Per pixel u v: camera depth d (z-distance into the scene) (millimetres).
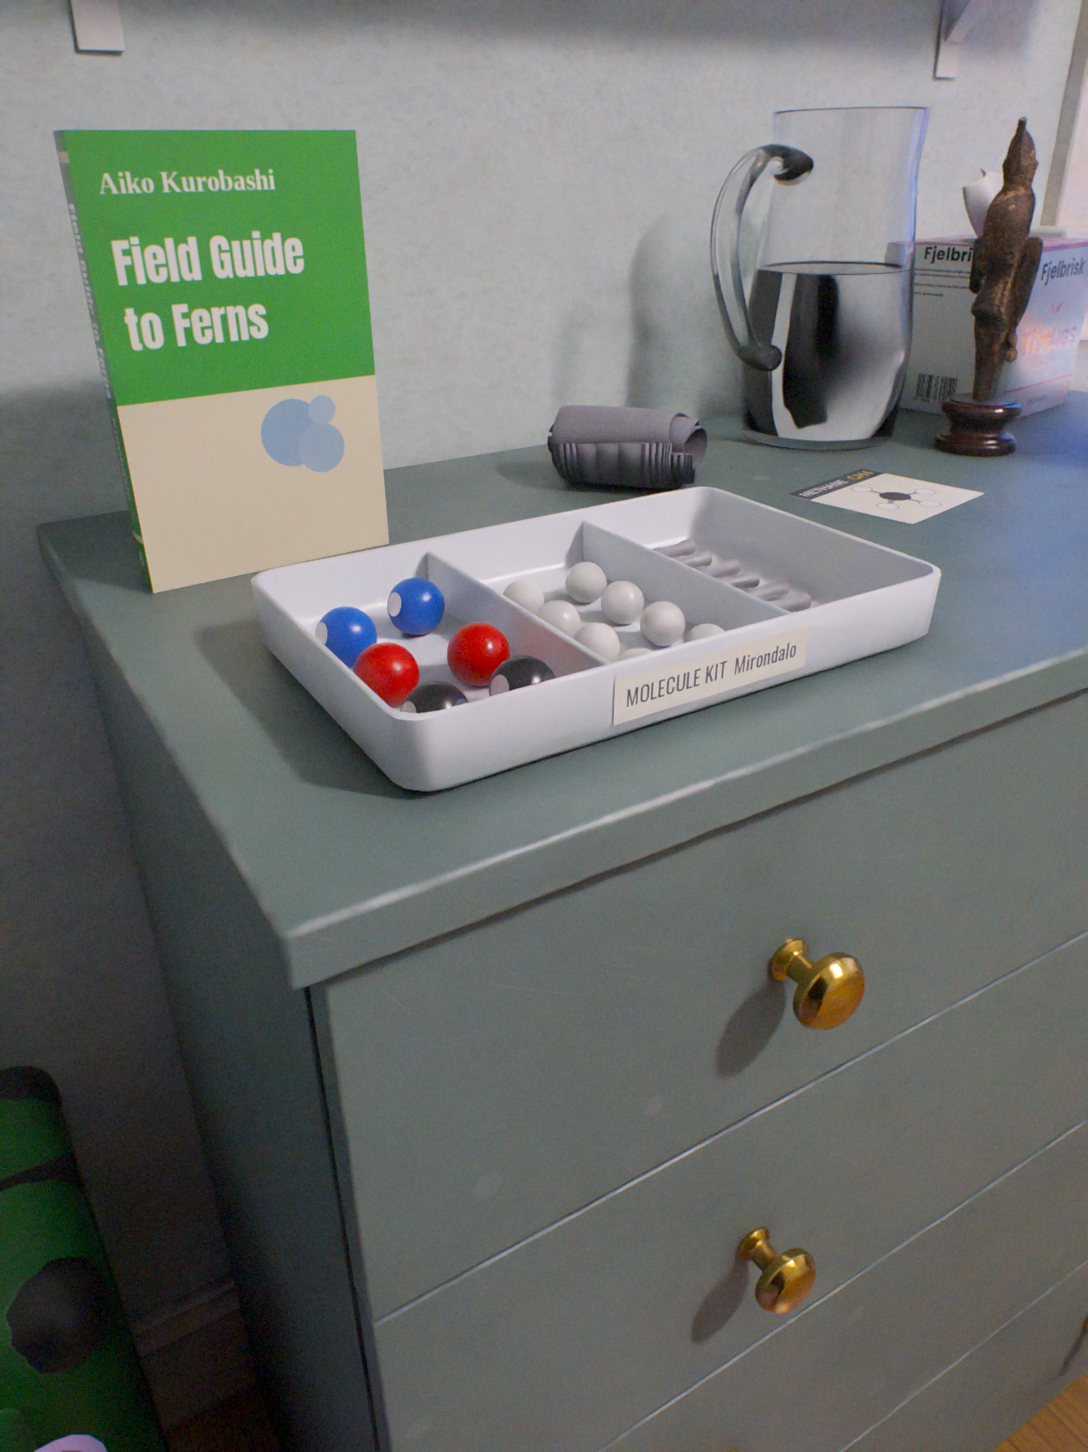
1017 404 718
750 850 397
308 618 463
